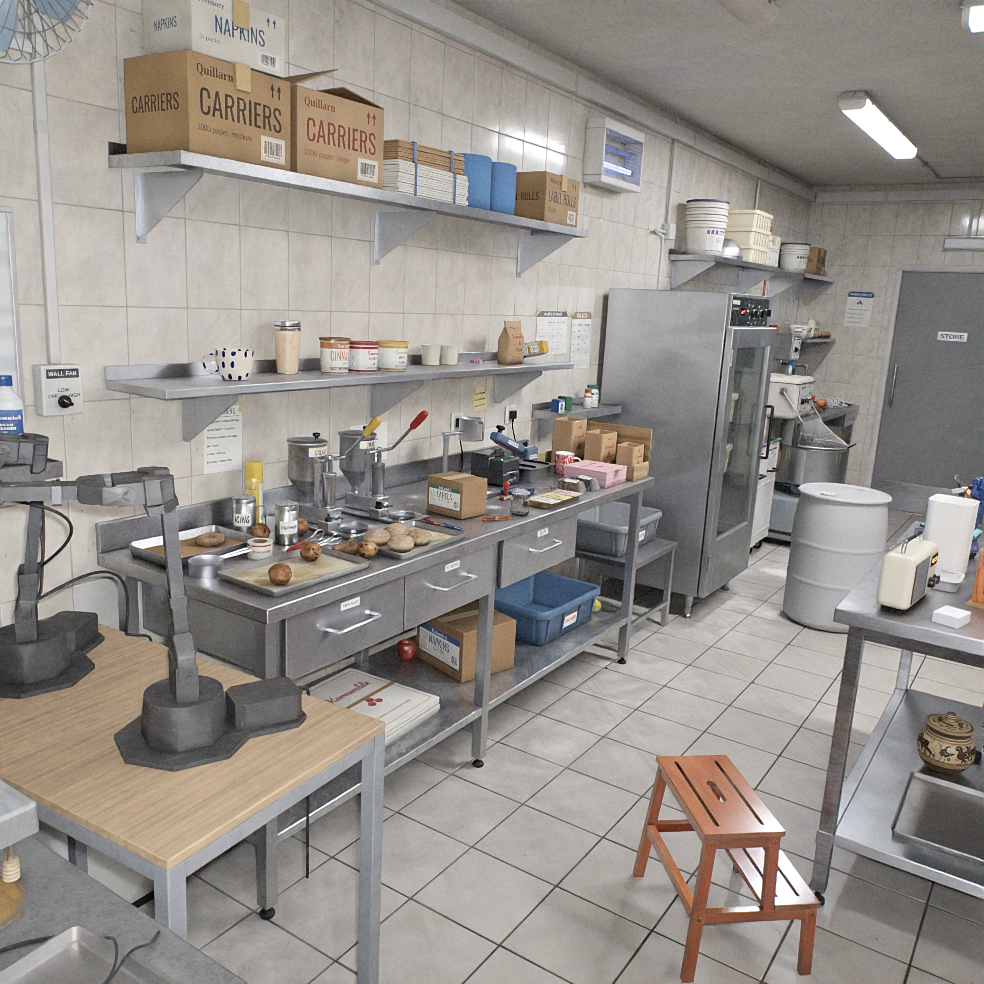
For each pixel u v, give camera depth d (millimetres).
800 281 7733
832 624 4663
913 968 2299
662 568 4804
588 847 2738
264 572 2362
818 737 3529
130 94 2274
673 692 3872
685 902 2245
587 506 3447
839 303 7732
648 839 2569
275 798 1304
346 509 3053
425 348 3458
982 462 7303
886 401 7643
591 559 4274
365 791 1545
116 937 1032
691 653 4319
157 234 2476
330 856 2633
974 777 2805
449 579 2767
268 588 2239
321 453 2830
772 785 3152
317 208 2958
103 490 1260
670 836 2817
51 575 2379
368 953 1609
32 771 1323
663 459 4703
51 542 2364
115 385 2388
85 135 2259
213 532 2588
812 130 5362
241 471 2871
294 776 1346
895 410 7613
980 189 6979
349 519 2969
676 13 3357
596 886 2557
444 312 3629
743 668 4171
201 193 2573
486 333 3907
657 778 2512
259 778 1336
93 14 2225
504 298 3979
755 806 2285
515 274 4022
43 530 1683
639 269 5091
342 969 2195
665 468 4704
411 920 2380
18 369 2199
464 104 3515
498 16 3503
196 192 2559
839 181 7339
